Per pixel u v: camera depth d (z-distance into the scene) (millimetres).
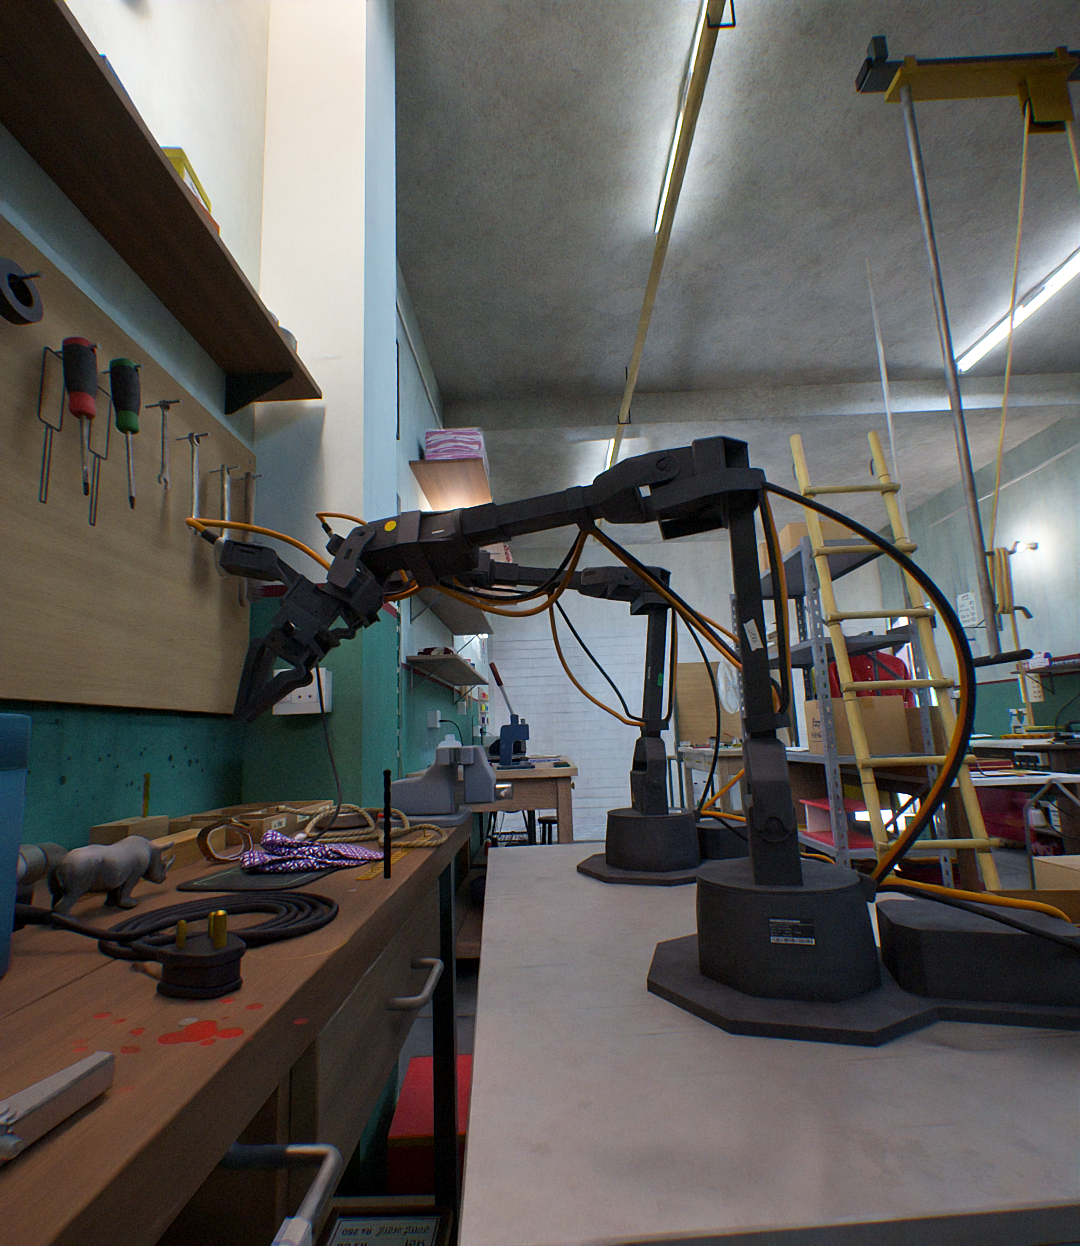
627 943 591
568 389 3977
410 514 633
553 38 1968
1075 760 4050
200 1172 254
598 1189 274
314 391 1278
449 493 3251
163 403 924
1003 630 5276
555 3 1874
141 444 918
